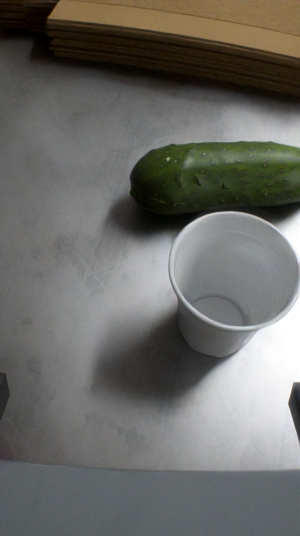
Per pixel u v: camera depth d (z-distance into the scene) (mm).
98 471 71
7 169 367
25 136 385
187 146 320
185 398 282
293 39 399
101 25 401
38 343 297
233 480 70
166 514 64
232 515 64
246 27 405
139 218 347
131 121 397
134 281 321
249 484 69
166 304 313
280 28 408
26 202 351
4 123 393
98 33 411
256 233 264
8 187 358
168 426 274
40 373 287
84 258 329
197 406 280
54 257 328
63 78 424
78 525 62
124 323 306
